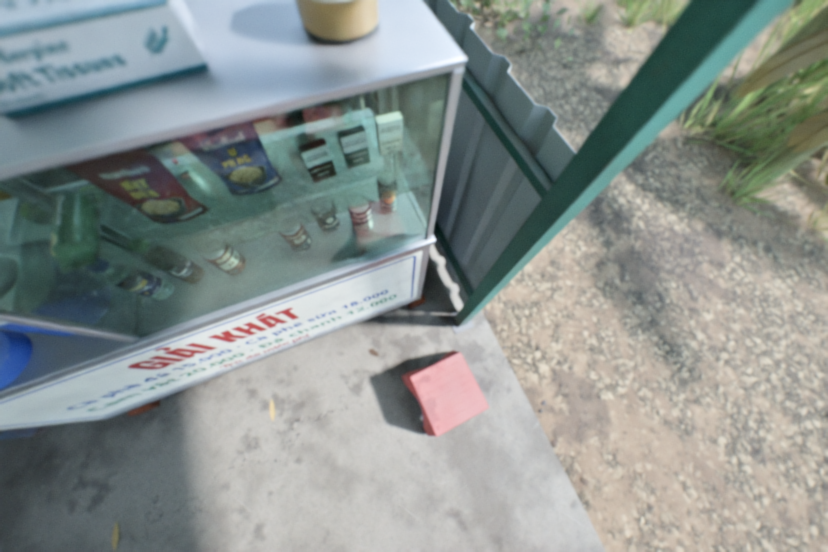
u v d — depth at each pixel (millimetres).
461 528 1259
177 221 570
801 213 2001
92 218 539
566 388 1504
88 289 705
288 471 1327
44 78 304
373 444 1378
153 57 328
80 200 534
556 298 1704
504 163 785
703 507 1312
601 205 1987
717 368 1563
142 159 450
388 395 1467
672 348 1601
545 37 2784
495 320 1641
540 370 1537
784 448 1416
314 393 1462
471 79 769
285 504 1277
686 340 1621
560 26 2867
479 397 1166
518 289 1721
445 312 1650
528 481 1334
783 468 1382
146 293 708
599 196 2019
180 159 868
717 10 268
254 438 1376
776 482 1358
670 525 1283
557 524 1272
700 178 2108
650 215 1963
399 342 1575
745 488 1346
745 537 1272
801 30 2041
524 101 635
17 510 1247
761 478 1363
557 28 2852
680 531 1275
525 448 1387
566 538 1253
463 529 1257
